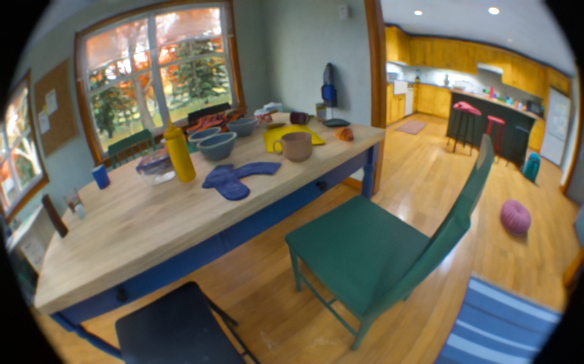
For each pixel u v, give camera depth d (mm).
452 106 2400
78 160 863
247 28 1612
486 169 171
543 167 1255
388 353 490
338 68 1301
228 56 1657
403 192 1528
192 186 474
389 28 3143
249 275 987
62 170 719
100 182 509
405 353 461
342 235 649
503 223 869
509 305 343
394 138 2759
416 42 3624
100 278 181
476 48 2365
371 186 877
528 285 329
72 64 514
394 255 531
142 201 422
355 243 607
